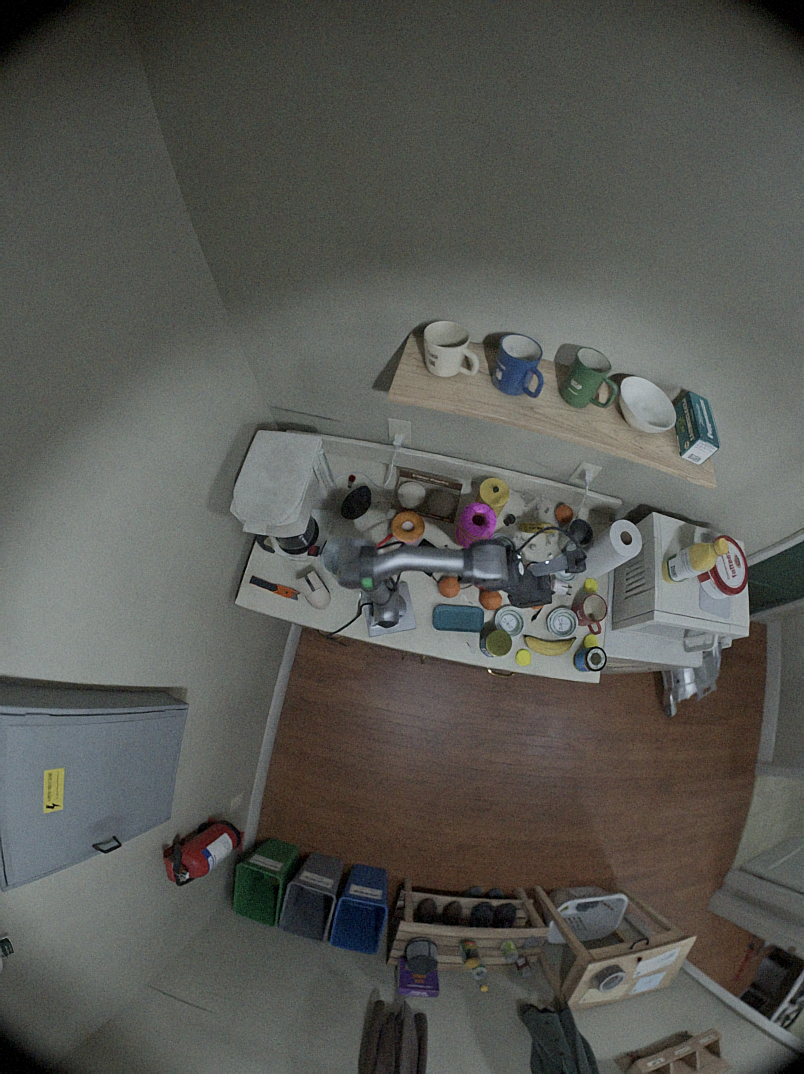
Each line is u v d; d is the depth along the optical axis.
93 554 0.518
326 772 1.641
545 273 0.519
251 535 1.189
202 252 0.550
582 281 0.508
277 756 1.658
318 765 1.653
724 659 1.834
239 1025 0.354
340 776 1.637
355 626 1.038
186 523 0.814
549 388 0.675
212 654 1.034
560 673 0.996
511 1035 0.452
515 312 0.620
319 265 0.590
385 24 0.132
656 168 0.260
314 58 0.185
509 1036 0.447
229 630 1.134
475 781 1.639
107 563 0.559
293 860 1.330
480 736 1.726
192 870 0.691
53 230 0.210
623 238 0.400
